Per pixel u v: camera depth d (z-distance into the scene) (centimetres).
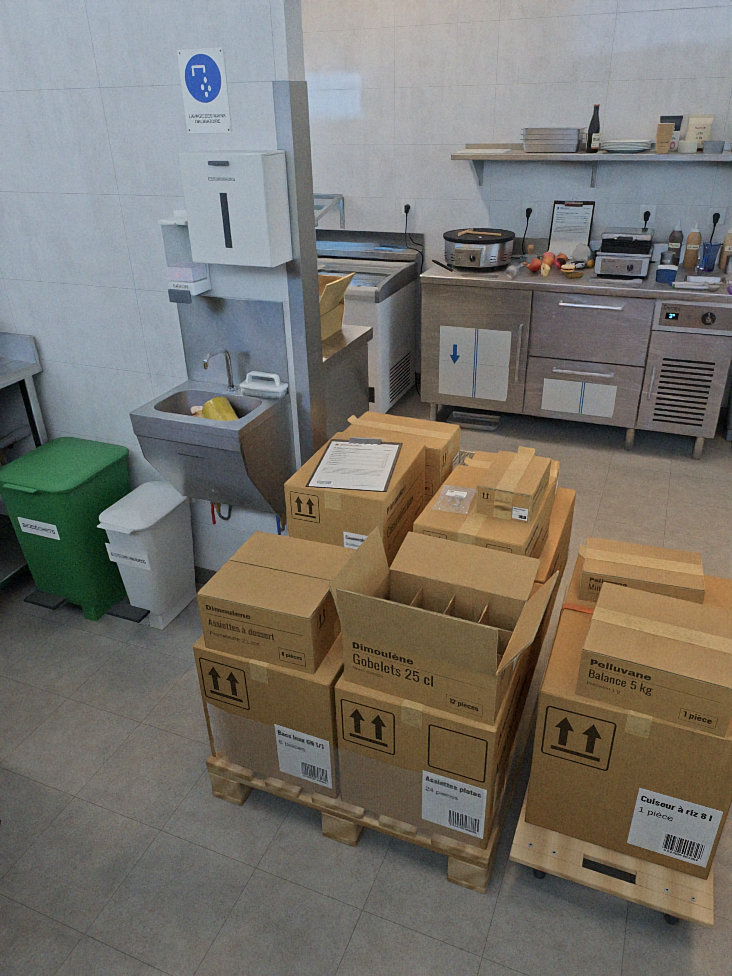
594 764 163.4
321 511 203.0
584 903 177.6
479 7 387.1
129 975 165.5
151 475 283.0
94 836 197.1
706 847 161.8
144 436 230.7
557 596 250.1
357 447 222.4
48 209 244.6
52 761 220.0
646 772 158.7
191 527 275.5
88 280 251.7
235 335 237.1
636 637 155.3
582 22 372.7
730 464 382.4
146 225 232.7
